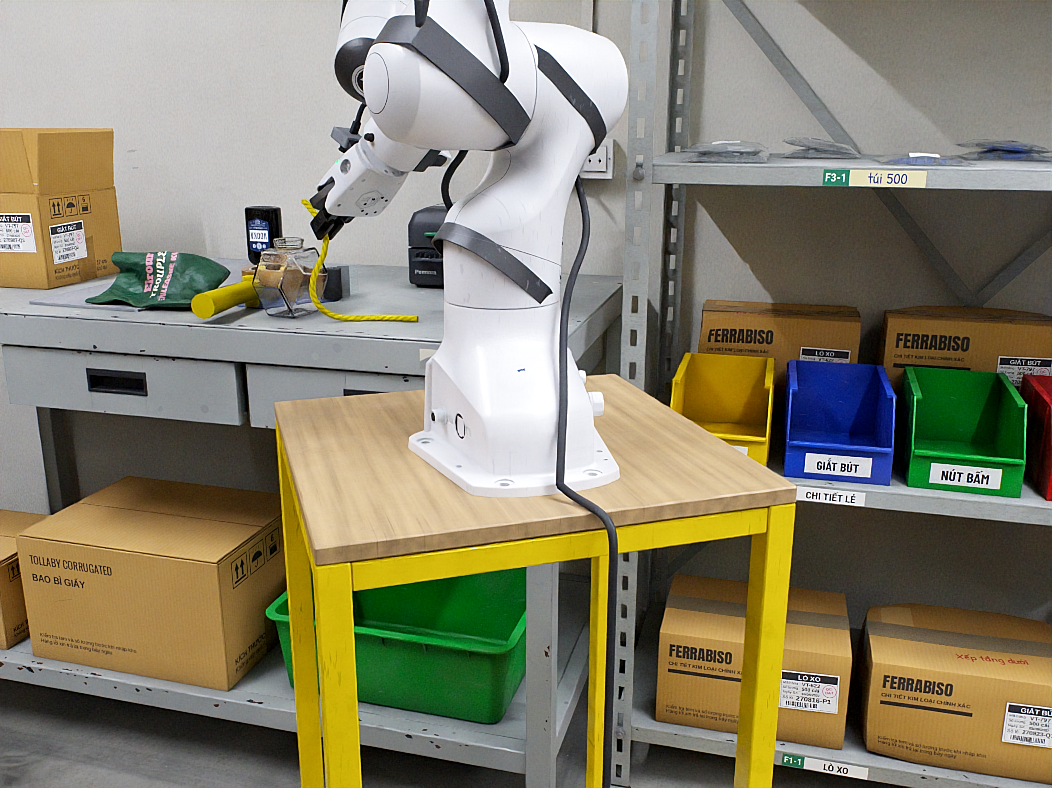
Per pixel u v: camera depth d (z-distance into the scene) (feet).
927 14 5.394
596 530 2.605
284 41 6.443
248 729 5.936
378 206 4.564
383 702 5.251
